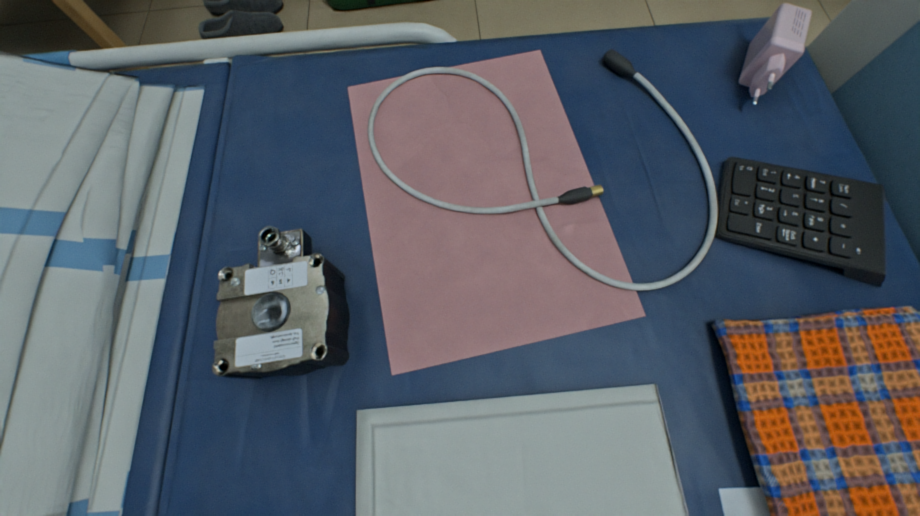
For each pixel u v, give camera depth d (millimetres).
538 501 259
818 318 283
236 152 369
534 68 395
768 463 249
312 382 294
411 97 386
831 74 442
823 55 449
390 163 360
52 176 304
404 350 300
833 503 246
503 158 358
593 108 376
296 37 470
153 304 316
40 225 287
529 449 270
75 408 269
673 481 262
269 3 1301
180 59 476
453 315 308
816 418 263
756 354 277
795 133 360
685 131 358
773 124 364
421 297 314
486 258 324
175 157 367
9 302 264
